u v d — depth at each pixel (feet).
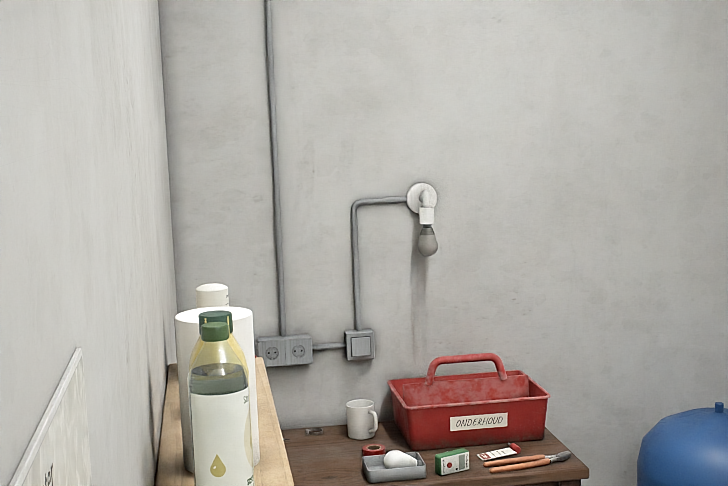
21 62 1.926
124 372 3.738
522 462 8.961
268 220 9.861
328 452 9.413
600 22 10.093
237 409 4.240
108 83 3.759
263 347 9.853
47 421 1.907
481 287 10.263
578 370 10.532
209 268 9.837
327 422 10.208
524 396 9.875
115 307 3.532
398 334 10.199
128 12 5.127
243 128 9.713
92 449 2.667
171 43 9.516
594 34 10.100
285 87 9.722
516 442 9.496
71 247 2.483
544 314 10.399
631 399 10.660
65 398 2.143
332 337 10.103
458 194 10.105
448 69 9.930
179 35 9.517
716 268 10.612
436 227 10.115
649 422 10.724
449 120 9.996
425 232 9.797
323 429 10.066
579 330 10.477
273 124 9.690
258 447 5.212
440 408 9.294
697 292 10.615
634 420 10.696
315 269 9.991
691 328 10.657
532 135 10.139
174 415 6.048
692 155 10.413
